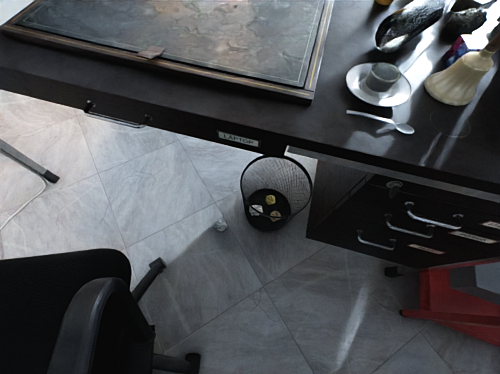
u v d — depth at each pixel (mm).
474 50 401
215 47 420
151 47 411
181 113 379
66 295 471
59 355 252
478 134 368
